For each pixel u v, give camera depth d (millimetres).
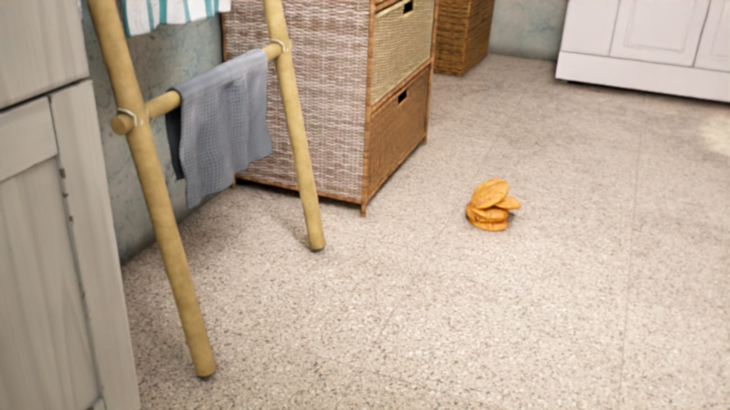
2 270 672
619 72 2457
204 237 1470
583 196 1719
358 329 1209
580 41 2460
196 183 1060
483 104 2322
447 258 1431
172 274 990
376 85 1486
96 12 843
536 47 2853
